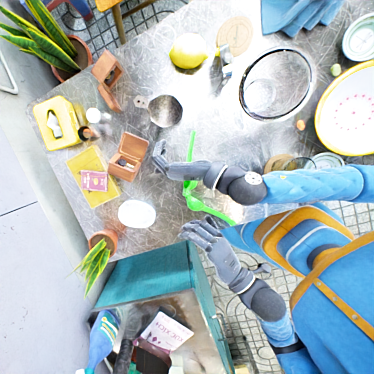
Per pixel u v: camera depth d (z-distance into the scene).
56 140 0.660
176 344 0.768
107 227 0.789
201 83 0.596
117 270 1.127
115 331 0.792
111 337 0.756
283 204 0.643
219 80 0.526
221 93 0.593
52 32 0.921
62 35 0.961
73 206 0.793
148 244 0.774
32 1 0.760
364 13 0.491
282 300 0.435
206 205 0.691
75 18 1.262
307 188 0.397
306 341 0.515
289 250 0.756
